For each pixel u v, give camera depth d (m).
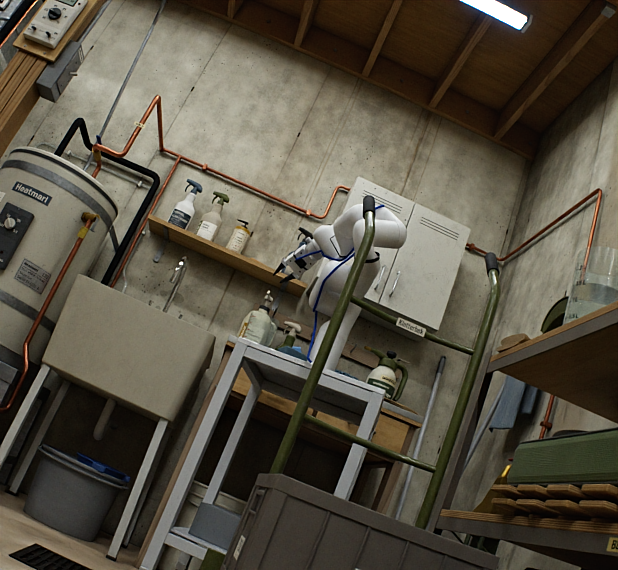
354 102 3.460
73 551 1.897
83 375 2.191
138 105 3.219
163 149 3.145
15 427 2.110
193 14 3.436
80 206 2.490
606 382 1.431
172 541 1.699
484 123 3.540
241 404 2.569
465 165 3.481
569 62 3.021
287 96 3.393
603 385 1.455
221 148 3.236
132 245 2.981
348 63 3.479
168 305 2.840
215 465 2.806
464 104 3.550
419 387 3.082
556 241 2.766
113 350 2.229
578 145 2.946
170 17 3.404
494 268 1.615
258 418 2.770
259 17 3.461
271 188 3.225
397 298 2.899
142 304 2.283
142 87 3.252
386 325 3.093
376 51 3.255
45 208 2.400
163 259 3.022
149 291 2.967
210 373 2.916
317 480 2.871
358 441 1.370
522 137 3.565
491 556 1.013
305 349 3.030
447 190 3.414
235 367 1.874
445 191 3.410
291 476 2.855
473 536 2.113
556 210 2.911
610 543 0.830
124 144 3.145
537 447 1.134
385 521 0.998
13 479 2.617
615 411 1.585
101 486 2.217
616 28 2.706
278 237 3.160
